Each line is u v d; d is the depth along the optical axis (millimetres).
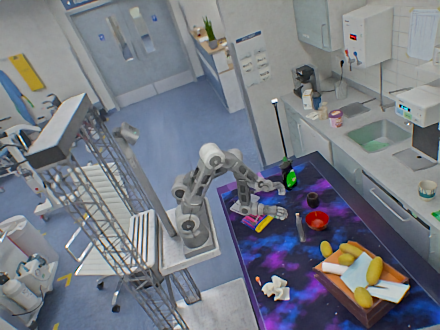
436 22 1958
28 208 4903
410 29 2144
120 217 2929
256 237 2013
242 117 5284
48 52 6415
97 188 2847
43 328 2989
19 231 3268
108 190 2820
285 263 1799
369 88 2829
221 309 2387
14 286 2650
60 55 6484
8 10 5994
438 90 1806
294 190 2262
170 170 4583
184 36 6954
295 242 1895
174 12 6678
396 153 2125
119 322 2779
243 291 2452
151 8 6623
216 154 1389
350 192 2093
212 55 4983
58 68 6594
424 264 1576
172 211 1962
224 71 5152
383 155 2160
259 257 1883
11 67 6422
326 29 2519
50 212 4616
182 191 1745
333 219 1952
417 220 1792
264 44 3074
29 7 6017
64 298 3197
